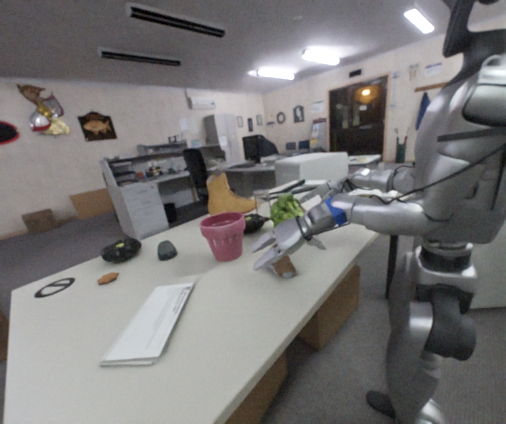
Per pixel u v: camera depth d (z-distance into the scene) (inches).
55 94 168.09
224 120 257.11
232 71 205.09
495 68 11.11
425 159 16.11
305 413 36.20
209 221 28.78
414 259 21.38
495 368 38.66
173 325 18.38
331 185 31.63
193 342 16.50
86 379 14.84
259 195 36.18
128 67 162.22
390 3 125.16
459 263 18.50
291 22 130.63
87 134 184.52
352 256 24.49
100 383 14.44
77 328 19.58
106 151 196.58
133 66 161.70
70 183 181.96
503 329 45.16
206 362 14.84
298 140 308.25
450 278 18.29
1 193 155.74
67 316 21.33
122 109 200.71
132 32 117.34
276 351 15.17
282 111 310.08
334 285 21.16
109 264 30.75
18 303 24.60
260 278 22.93
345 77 243.81
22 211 164.45
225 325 17.63
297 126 302.22
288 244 20.25
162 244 29.45
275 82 270.04
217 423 11.84
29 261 113.28
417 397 19.95
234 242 26.01
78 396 13.83
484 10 151.66
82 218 181.59
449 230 16.88
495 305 49.62
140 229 117.63
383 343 45.79
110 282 26.19
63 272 30.33
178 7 102.20
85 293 24.69
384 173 26.08
